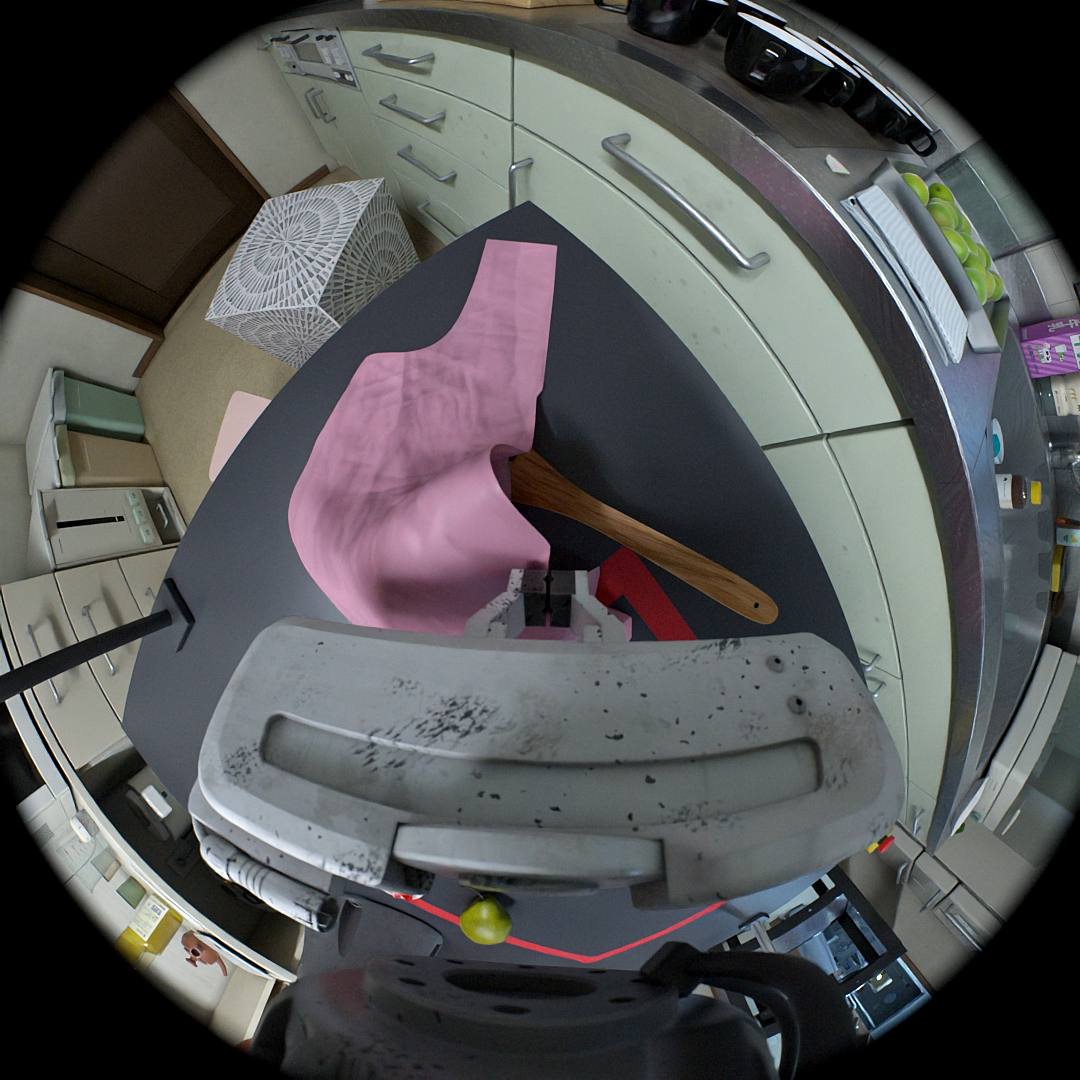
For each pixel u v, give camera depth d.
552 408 0.241
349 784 0.060
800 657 0.087
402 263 0.667
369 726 0.072
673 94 0.101
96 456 0.498
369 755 0.067
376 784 0.061
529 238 0.222
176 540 0.843
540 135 0.231
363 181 0.407
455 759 0.069
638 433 0.247
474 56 0.127
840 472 0.310
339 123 0.387
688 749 0.068
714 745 0.068
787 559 0.268
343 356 0.224
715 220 0.208
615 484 0.251
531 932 0.319
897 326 0.132
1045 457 0.167
